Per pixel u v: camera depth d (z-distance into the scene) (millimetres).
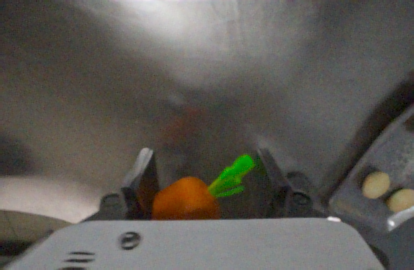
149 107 173
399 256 363
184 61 150
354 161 244
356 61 163
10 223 1210
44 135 170
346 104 190
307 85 175
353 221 298
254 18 134
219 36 140
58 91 149
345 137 218
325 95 182
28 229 1266
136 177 84
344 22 144
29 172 193
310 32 144
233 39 142
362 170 252
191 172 228
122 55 139
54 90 148
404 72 176
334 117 200
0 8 126
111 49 135
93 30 129
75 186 213
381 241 404
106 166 205
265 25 138
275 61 158
